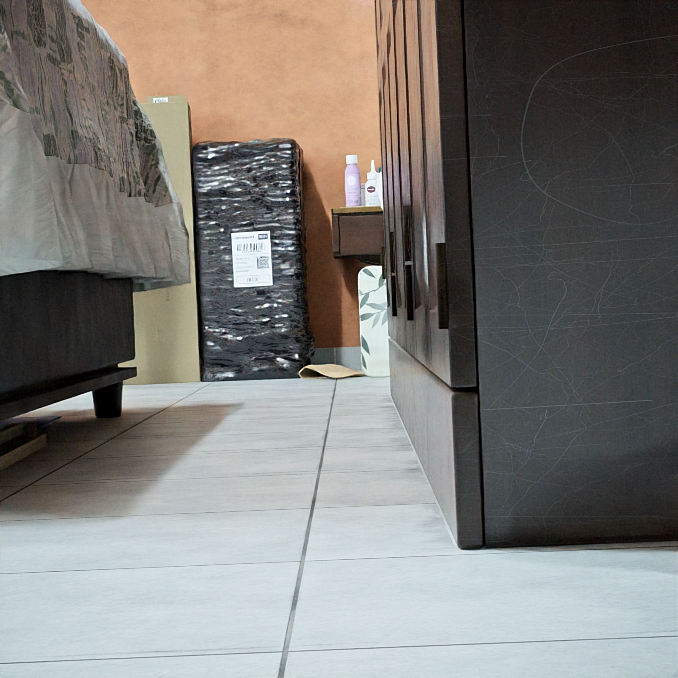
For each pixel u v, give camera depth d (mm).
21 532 1473
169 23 4623
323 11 4619
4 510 1648
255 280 4398
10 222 1647
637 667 841
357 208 4290
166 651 929
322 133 4626
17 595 1139
